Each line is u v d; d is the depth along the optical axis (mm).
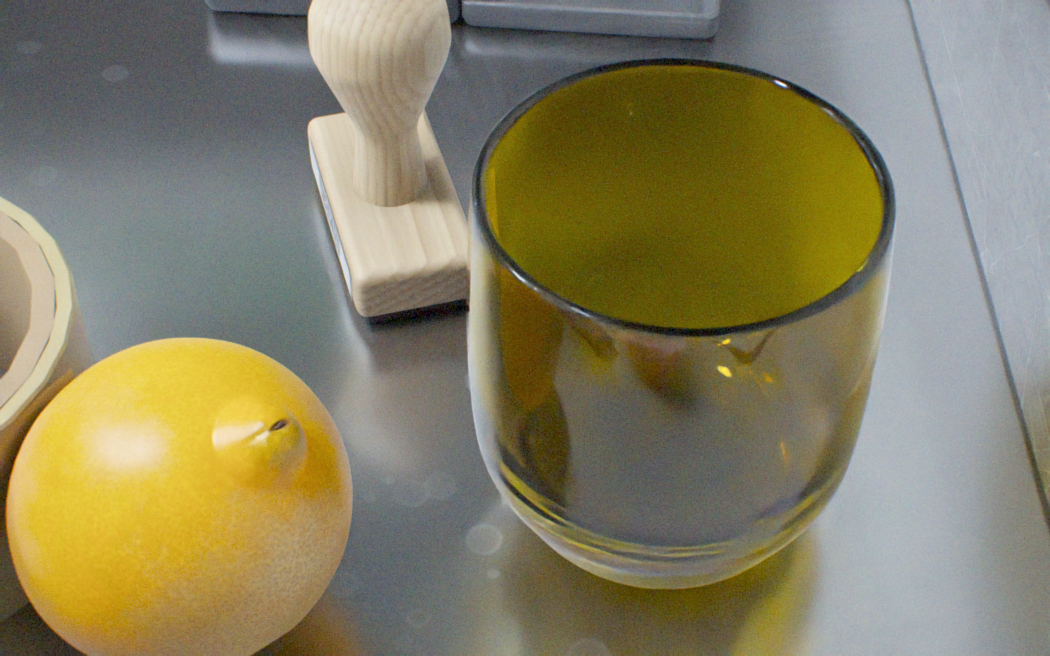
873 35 495
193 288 422
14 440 331
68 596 310
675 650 351
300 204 443
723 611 357
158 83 478
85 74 480
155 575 303
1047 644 352
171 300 419
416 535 370
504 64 485
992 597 360
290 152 458
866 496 378
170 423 305
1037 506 377
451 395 398
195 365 315
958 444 389
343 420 393
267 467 304
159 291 421
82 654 349
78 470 306
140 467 302
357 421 393
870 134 464
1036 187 382
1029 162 387
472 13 492
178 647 313
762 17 501
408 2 380
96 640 315
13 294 377
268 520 307
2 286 380
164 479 302
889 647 351
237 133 463
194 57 486
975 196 432
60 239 434
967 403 398
